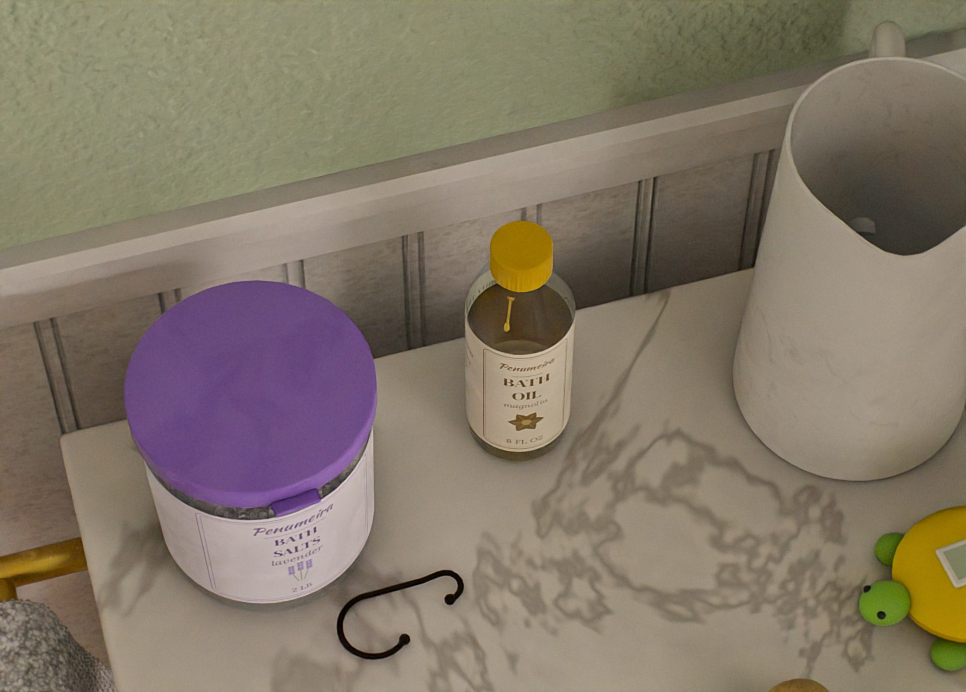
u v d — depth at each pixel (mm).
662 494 1293
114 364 1348
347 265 1334
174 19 1143
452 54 1218
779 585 1265
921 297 1159
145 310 1316
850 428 1250
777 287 1214
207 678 1237
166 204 1250
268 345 1192
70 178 1213
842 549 1276
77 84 1160
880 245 1320
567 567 1270
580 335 1345
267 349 1190
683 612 1257
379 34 1191
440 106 1248
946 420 1281
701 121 1291
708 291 1360
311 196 1259
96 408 1377
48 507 1444
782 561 1272
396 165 1269
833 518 1286
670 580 1266
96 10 1124
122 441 1310
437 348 1341
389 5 1176
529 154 1276
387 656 1239
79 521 1286
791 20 1271
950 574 1231
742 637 1249
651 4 1230
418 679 1237
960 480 1298
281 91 1205
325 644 1247
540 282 1191
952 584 1230
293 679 1237
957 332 1211
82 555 1373
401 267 1350
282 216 1258
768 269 1219
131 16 1133
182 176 1236
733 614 1256
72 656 1352
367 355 1189
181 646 1246
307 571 1229
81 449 1307
